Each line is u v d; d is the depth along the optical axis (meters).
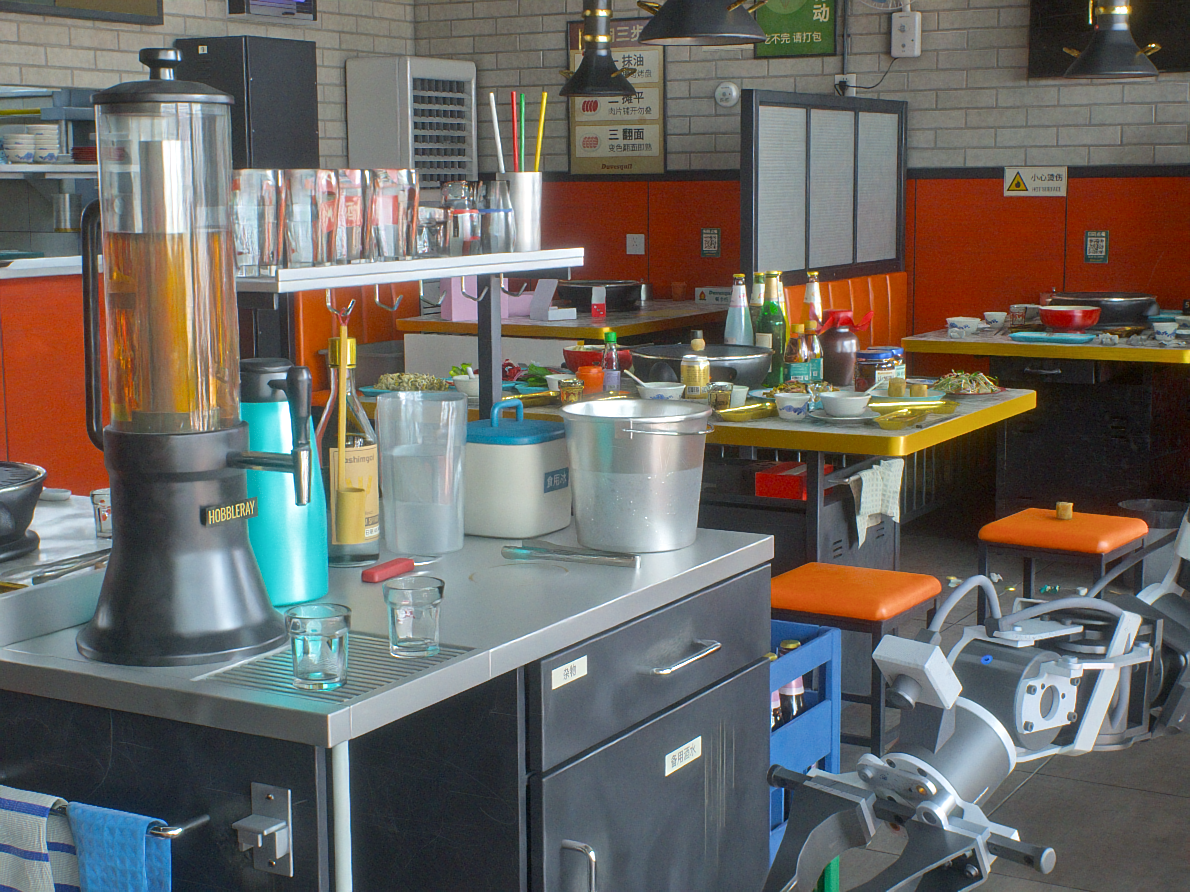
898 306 7.256
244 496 1.840
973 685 1.038
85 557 2.597
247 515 1.835
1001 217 7.224
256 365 1.998
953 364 7.396
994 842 0.948
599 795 2.027
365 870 2.037
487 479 2.359
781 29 7.576
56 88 6.812
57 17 6.640
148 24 6.960
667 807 2.170
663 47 7.848
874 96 7.419
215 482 1.798
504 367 4.700
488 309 2.522
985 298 7.297
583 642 1.981
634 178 8.003
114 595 1.804
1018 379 5.814
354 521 2.117
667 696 2.152
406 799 1.996
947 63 7.254
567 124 8.140
